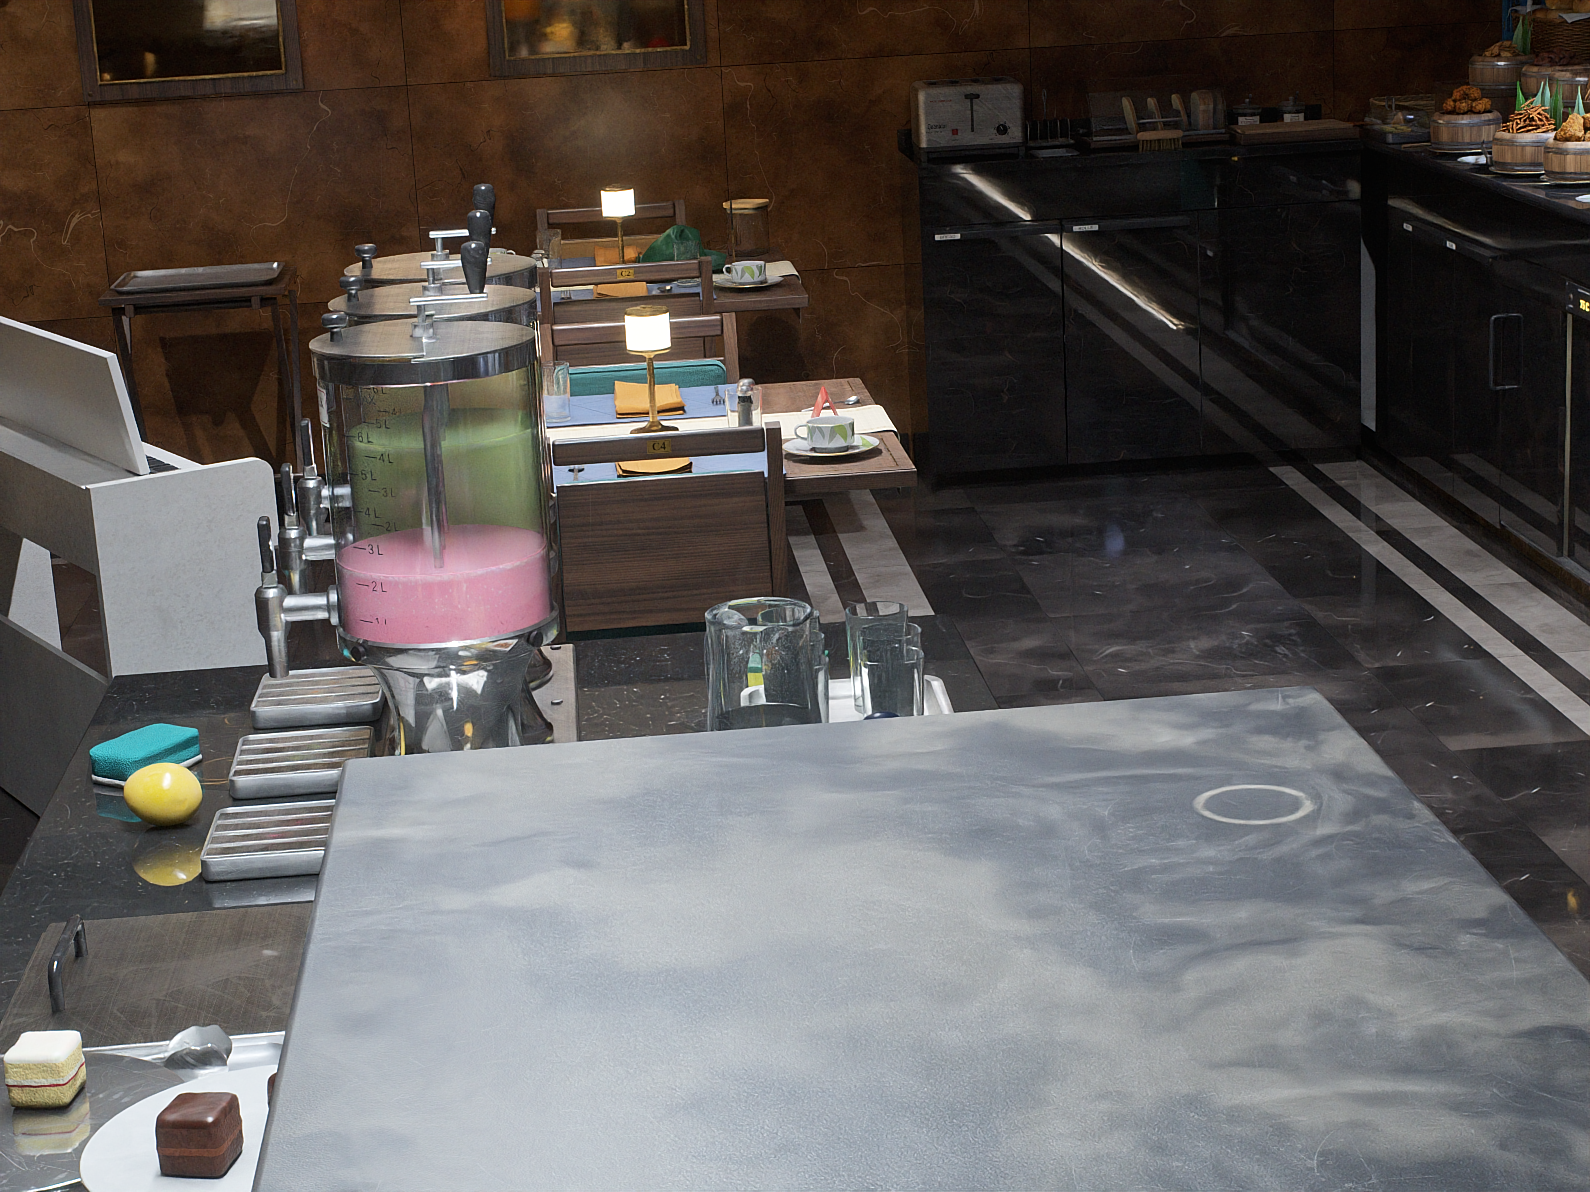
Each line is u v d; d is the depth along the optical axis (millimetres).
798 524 7777
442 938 1311
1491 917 1268
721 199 8192
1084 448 8041
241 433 8240
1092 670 6274
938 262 7867
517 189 8132
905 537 7567
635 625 4768
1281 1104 1094
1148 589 6918
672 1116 1113
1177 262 7928
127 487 5003
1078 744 1541
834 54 8115
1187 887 1324
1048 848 1385
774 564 4780
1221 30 8197
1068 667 6306
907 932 1288
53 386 5309
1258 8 8190
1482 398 7120
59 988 2296
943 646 3263
